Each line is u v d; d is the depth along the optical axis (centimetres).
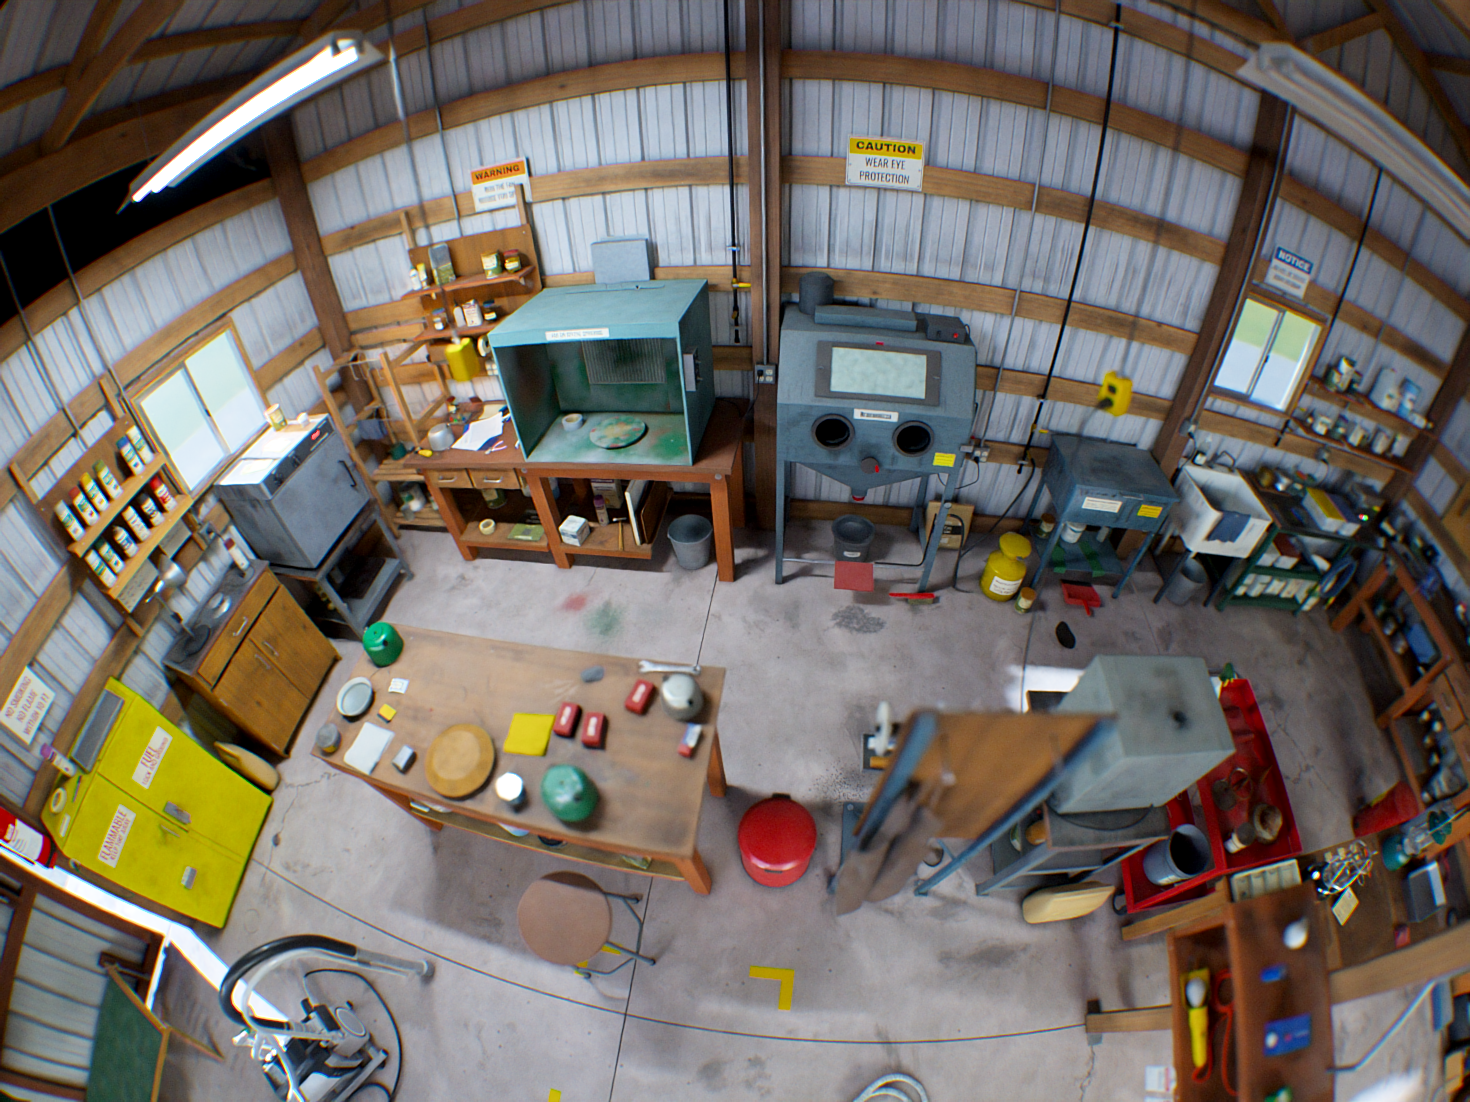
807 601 318.9
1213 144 150.3
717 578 332.6
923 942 187.1
